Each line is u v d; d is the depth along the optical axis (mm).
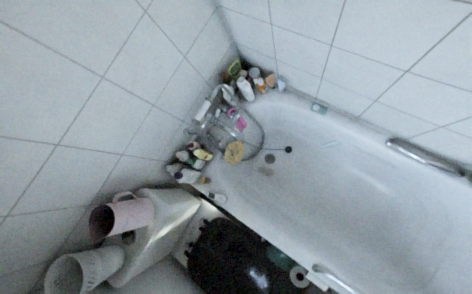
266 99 1074
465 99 525
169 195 956
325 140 1177
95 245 835
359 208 1207
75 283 725
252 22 712
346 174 1259
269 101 1070
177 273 1129
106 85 540
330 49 621
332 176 1277
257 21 692
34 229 581
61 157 538
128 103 625
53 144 506
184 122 928
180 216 964
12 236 543
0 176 454
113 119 609
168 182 1076
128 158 743
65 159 549
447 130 671
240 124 1085
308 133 1230
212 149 1093
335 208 1238
